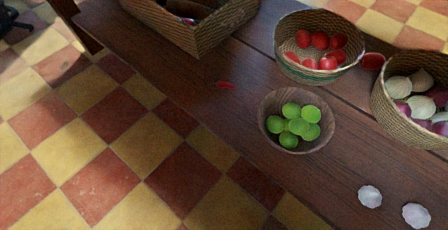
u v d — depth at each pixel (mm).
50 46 1083
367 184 574
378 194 516
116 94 946
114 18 886
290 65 666
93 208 728
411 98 648
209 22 704
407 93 658
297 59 708
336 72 636
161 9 713
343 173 588
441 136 520
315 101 616
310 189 568
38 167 794
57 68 1015
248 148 621
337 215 538
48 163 801
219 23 747
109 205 732
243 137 637
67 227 701
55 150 825
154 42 822
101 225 704
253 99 700
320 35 758
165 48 807
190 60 779
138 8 813
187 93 711
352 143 629
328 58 679
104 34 842
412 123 538
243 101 697
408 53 659
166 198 743
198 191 754
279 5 926
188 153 819
